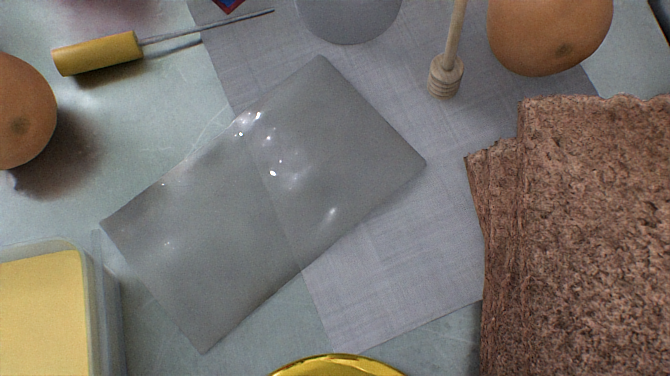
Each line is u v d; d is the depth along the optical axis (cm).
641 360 31.1
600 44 38.2
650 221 32.9
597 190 33.5
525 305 32.3
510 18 36.9
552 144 34.2
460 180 39.7
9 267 34.8
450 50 36.8
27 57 43.6
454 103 41.3
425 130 40.8
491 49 39.9
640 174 33.6
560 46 37.2
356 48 42.7
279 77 42.3
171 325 38.0
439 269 38.1
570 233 32.8
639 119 34.5
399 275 38.0
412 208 39.3
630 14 43.0
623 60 42.0
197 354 37.4
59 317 33.9
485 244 36.3
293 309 38.0
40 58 43.6
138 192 40.5
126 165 41.1
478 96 41.3
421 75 41.9
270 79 42.3
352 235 38.9
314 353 37.2
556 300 32.0
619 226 32.9
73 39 44.0
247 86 42.2
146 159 41.2
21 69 37.6
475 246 38.4
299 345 37.3
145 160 41.2
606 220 33.0
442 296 37.6
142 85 42.8
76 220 40.1
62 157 41.4
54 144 41.7
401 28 43.0
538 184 33.6
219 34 43.4
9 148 37.5
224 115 41.9
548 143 34.2
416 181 39.8
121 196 40.5
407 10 43.4
